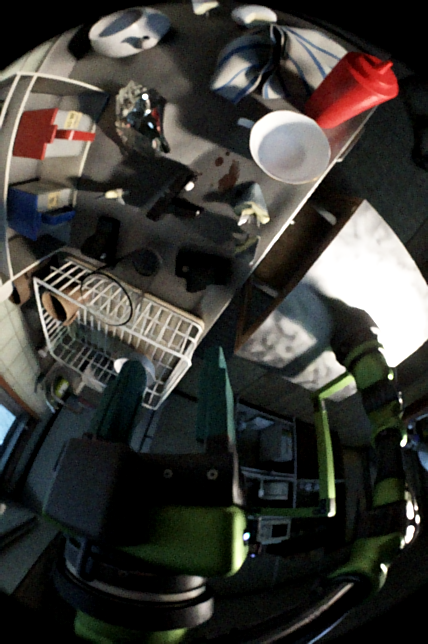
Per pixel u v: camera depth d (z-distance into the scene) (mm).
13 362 462
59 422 933
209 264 314
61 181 240
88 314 477
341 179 662
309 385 665
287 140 172
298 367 609
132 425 121
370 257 332
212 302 390
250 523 1165
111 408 108
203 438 82
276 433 2046
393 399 280
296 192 227
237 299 1285
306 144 165
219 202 261
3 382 398
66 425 948
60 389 821
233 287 359
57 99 105
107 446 53
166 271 360
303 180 181
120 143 202
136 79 113
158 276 371
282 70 86
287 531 1182
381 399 304
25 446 627
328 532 1418
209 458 64
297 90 109
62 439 880
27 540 204
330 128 142
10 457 527
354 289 393
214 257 326
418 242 693
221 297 379
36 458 707
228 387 111
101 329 508
